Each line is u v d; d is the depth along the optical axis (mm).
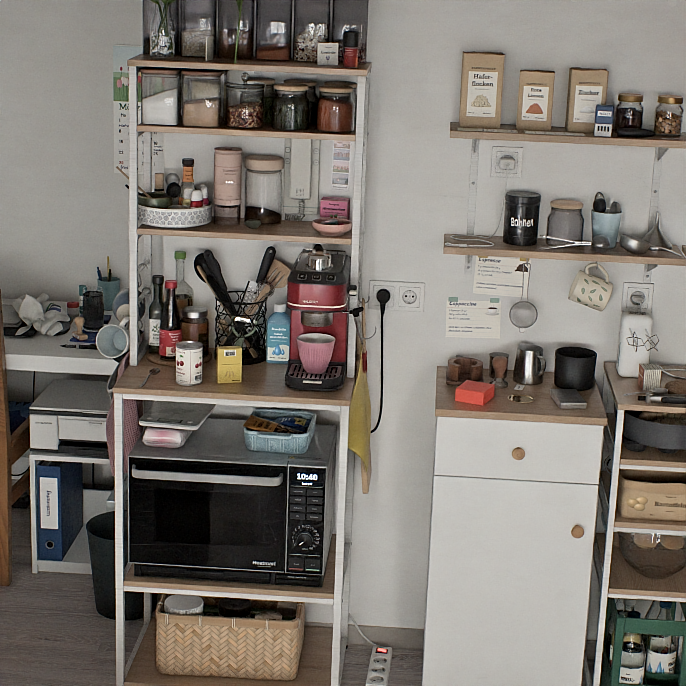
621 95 3846
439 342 4163
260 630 4033
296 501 3871
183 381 3848
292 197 4031
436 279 4115
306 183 4017
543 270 4087
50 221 5153
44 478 4720
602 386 4141
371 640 4408
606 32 3906
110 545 4419
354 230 3858
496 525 3891
